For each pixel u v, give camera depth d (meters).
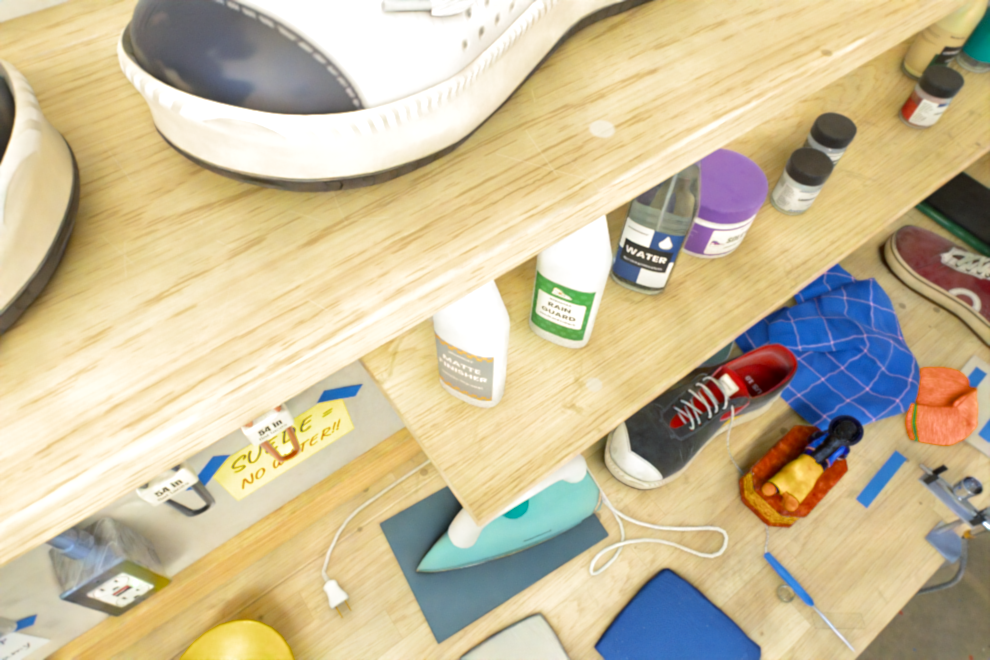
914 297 1.082
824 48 0.284
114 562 0.563
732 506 0.882
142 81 0.190
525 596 0.813
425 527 0.851
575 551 0.840
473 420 0.541
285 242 0.217
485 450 0.527
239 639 0.761
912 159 0.726
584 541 0.847
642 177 0.248
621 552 0.845
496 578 0.819
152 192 0.228
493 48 0.226
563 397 0.555
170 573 0.746
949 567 1.721
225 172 0.208
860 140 0.741
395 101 0.204
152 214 0.222
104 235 0.217
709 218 0.593
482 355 0.469
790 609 0.813
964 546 0.837
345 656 0.772
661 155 0.246
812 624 0.804
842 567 0.843
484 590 0.811
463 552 0.790
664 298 0.614
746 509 0.881
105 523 0.584
